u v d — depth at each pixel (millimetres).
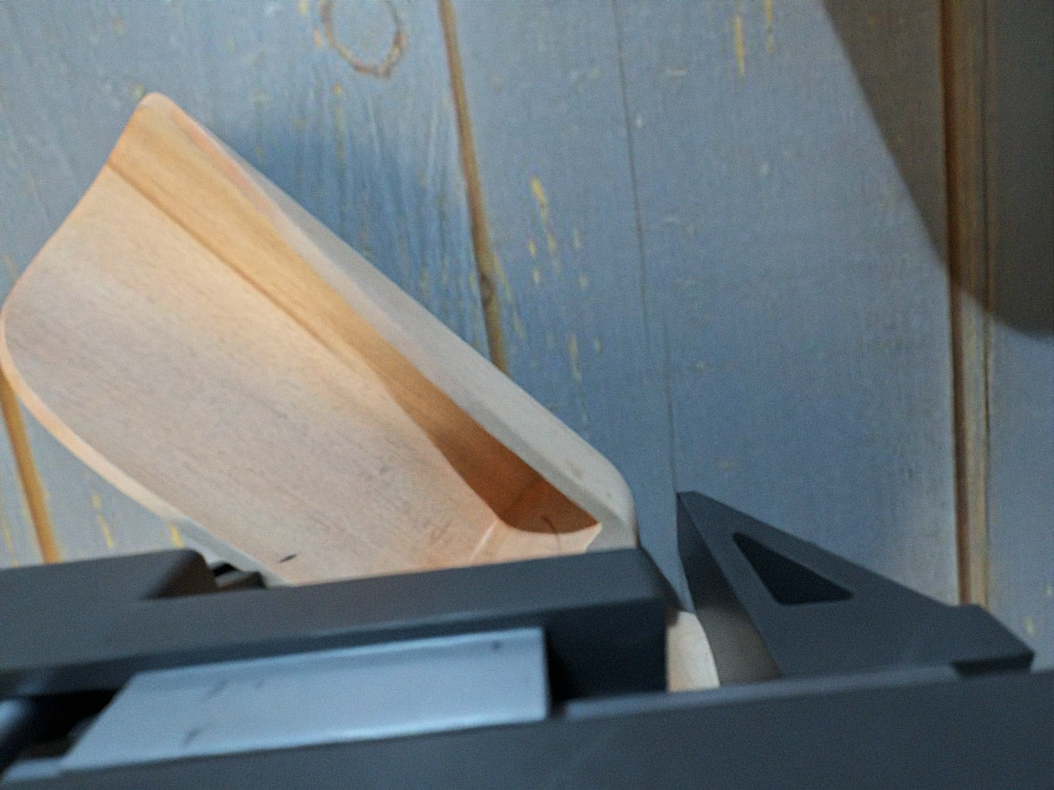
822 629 64
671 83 101
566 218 104
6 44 96
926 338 109
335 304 90
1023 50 103
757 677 68
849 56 102
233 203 81
